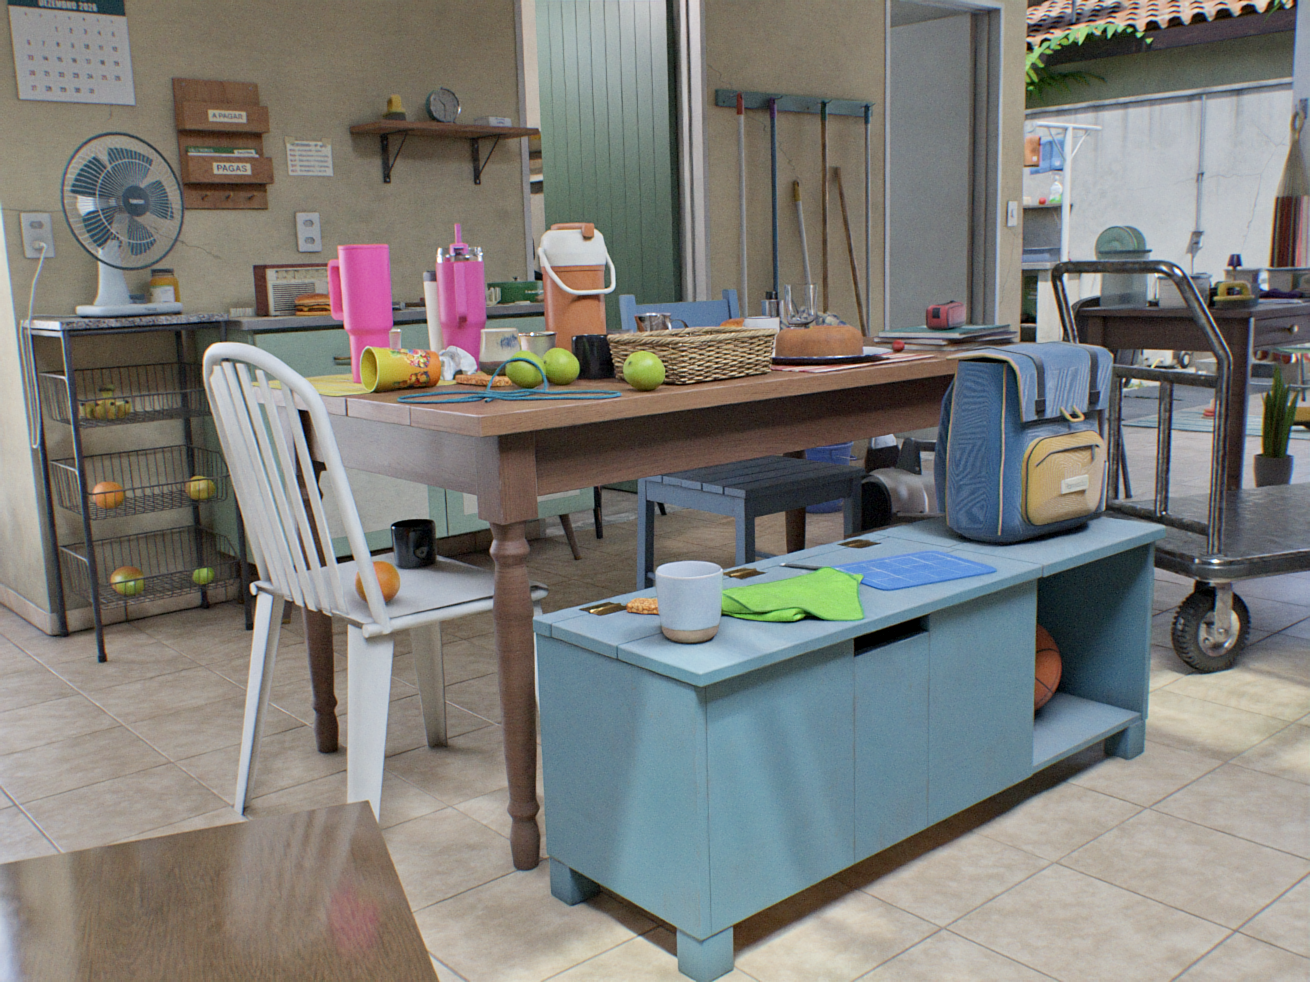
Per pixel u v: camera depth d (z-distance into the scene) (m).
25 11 3.327
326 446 1.961
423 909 1.994
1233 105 9.614
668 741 1.735
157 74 3.566
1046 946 1.835
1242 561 2.842
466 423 1.916
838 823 1.910
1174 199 10.061
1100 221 10.562
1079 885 2.006
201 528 3.712
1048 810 2.276
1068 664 2.606
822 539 4.476
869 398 2.548
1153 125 10.104
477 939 1.901
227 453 2.248
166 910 1.116
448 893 2.042
